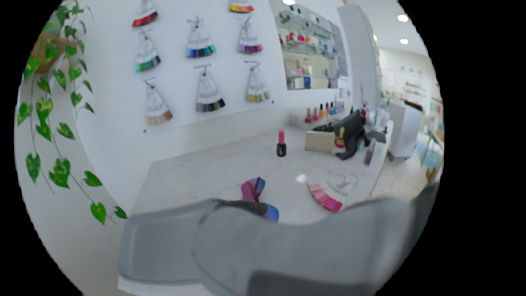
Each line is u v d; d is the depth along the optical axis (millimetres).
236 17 345
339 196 162
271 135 523
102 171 383
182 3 266
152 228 176
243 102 473
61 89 150
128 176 438
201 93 403
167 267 103
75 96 139
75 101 139
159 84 363
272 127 572
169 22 288
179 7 271
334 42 522
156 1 225
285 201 212
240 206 103
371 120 384
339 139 331
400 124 561
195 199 257
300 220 162
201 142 495
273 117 557
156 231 171
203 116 446
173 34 313
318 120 519
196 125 468
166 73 358
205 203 224
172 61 350
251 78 436
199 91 400
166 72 357
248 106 484
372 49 351
